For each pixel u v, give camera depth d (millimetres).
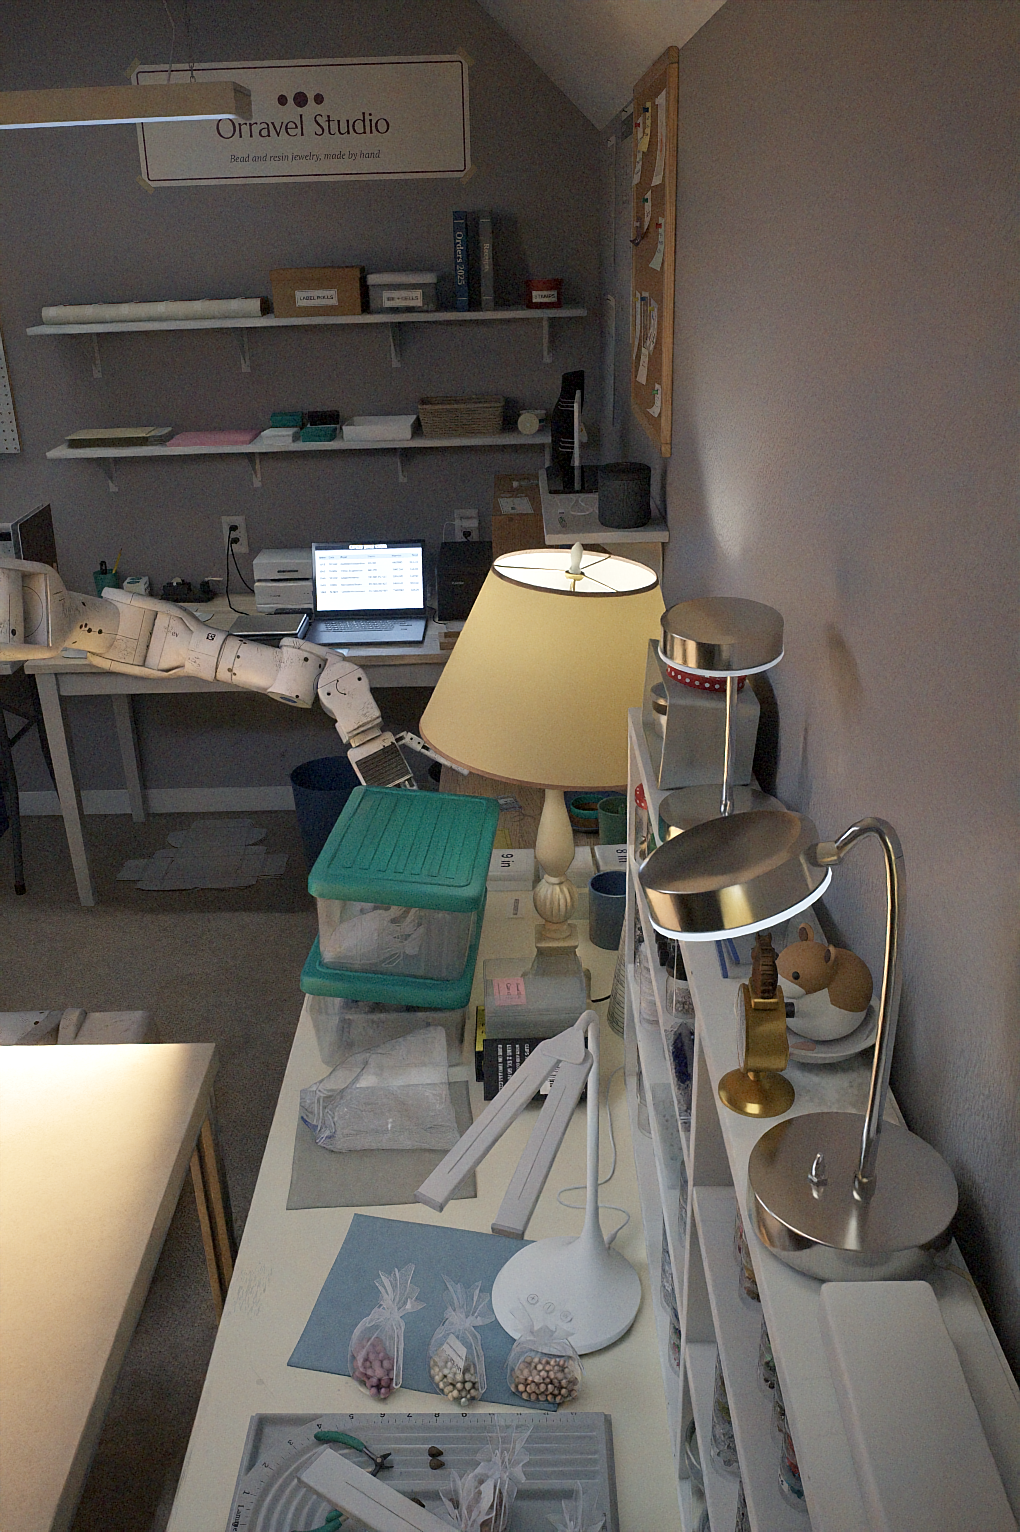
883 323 825
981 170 642
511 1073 1575
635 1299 1282
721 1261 882
